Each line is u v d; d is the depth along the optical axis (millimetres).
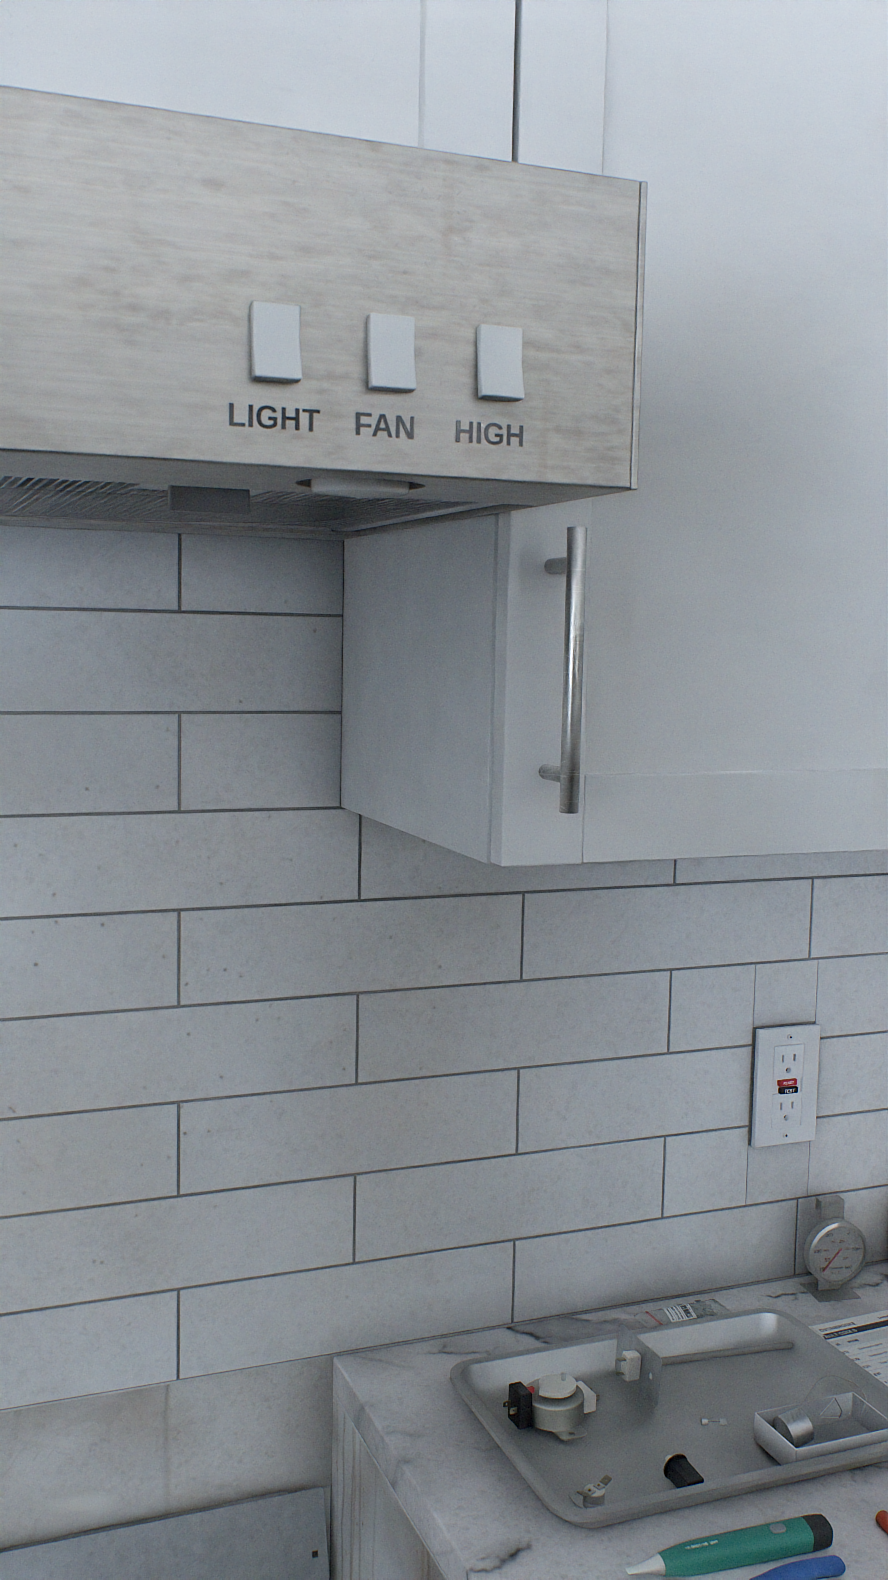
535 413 710
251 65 819
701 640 962
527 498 793
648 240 919
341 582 1199
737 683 976
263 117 824
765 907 1384
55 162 618
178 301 642
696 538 953
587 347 716
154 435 644
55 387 627
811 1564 977
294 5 824
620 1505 1016
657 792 952
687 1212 1386
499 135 867
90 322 630
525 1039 1304
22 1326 1164
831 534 991
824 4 949
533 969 1300
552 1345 1243
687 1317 1338
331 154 661
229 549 1162
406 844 1243
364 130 846
